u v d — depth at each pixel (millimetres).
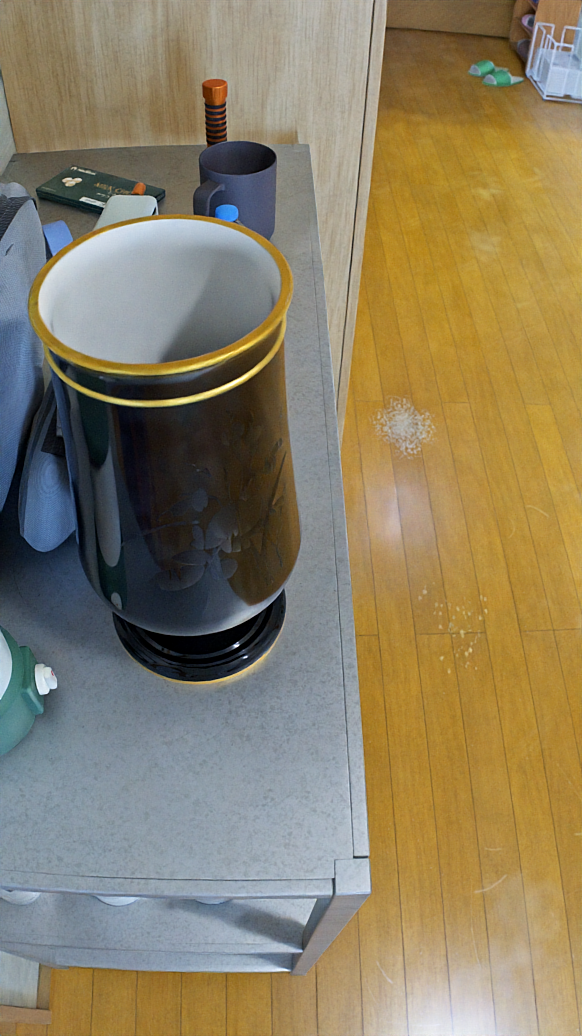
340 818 490
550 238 2493
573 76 3159
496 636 1582
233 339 437
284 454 419
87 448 371
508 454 1886
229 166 841
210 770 509
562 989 1155
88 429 358
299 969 1063
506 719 1471
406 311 2211
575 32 3278
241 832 484
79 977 1165
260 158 827
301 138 1074
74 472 404
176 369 314
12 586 592
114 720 529
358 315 2193
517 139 2963
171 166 987
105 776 504
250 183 778
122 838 479
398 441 1902
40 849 471
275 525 440
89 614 579
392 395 1999
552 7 3181
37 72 967
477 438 1915
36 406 638
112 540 418
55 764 507
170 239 389
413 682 1519
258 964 1108
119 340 433
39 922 813
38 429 543
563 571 1681
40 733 521
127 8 900
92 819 485
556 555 1707
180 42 946
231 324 428
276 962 1111
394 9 3693
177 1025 1124
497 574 1675
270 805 495
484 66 3368
